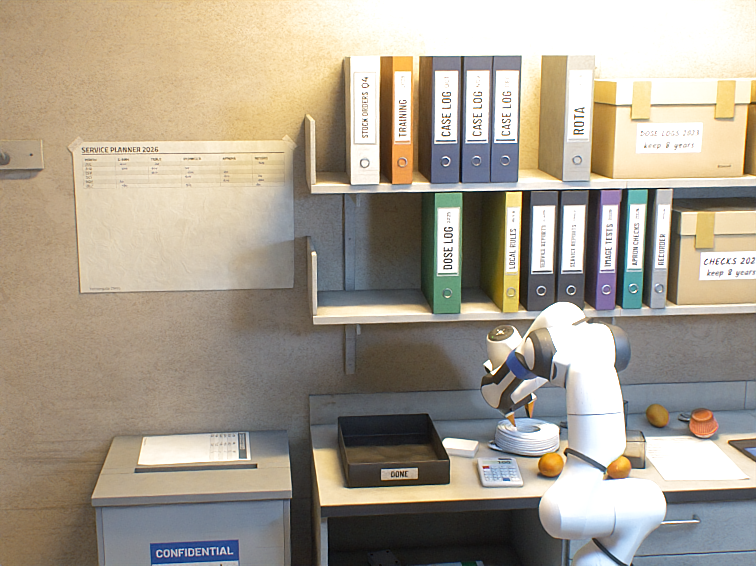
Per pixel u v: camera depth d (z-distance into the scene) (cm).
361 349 294.5
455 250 259.3
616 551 201.3
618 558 200.9
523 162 287.1
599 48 282.2
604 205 259.6
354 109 249.7
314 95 278.3
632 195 260.4
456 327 295.6
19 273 281.6
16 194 277.0
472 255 291.5
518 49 280.4
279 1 272.3
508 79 251.3
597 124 271.6
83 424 292.1
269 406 295.8
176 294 286.5
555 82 264.0
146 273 284.4
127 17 269.9
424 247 279.7
